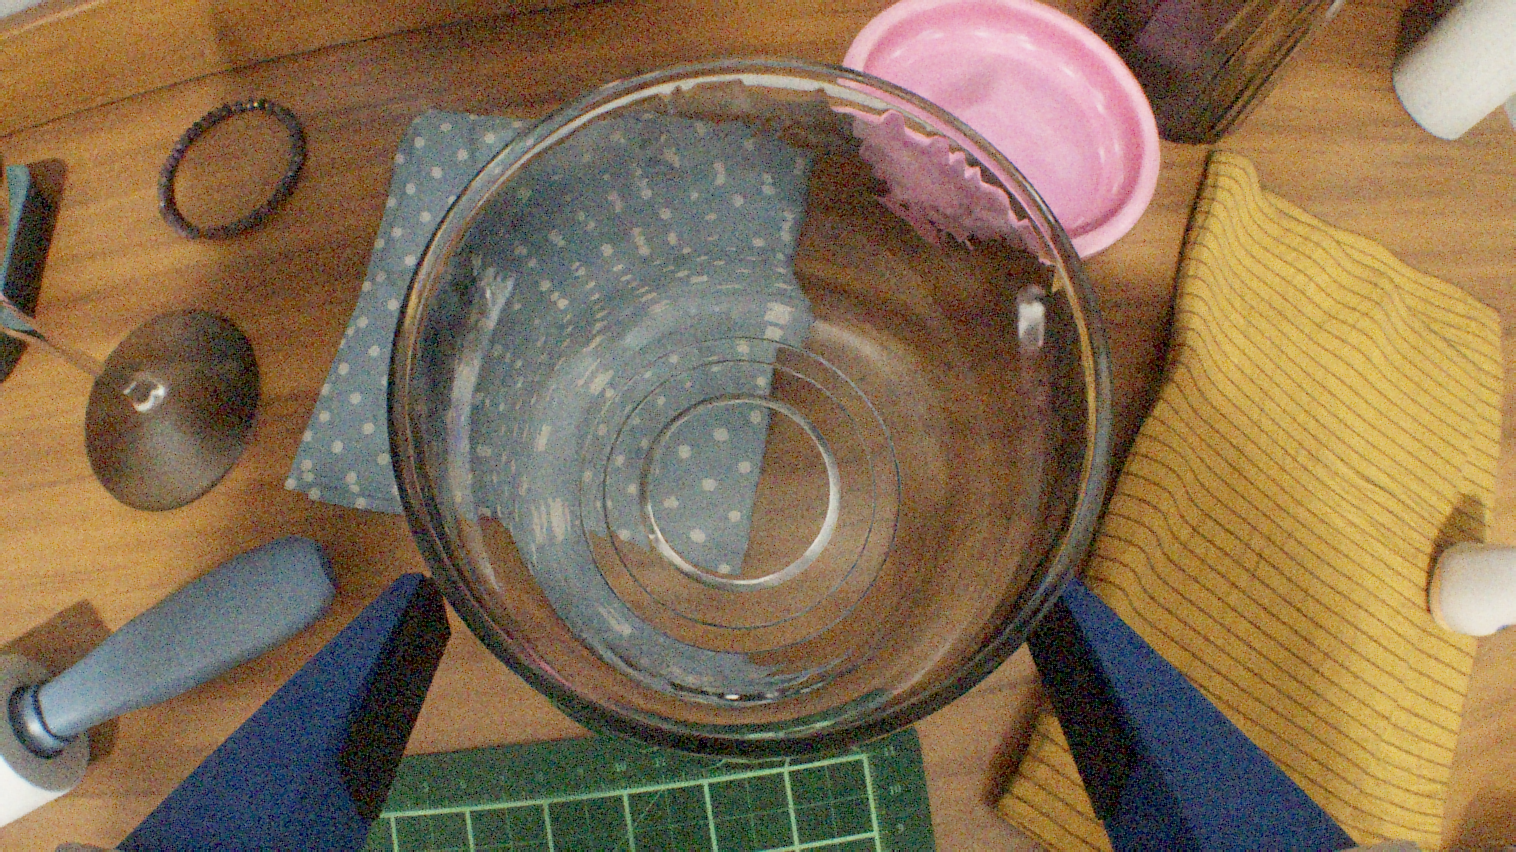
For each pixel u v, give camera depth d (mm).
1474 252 319
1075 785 254
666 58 319
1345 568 278
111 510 269
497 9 316
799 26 326
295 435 278
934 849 252
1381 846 59
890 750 259
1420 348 302
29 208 282
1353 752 262
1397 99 338
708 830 251
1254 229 310
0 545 264
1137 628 271
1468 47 287
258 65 315
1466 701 270
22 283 282
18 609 258
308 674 86
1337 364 296
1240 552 279
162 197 294
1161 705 81
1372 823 258
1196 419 287
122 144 305
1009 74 315
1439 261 316
